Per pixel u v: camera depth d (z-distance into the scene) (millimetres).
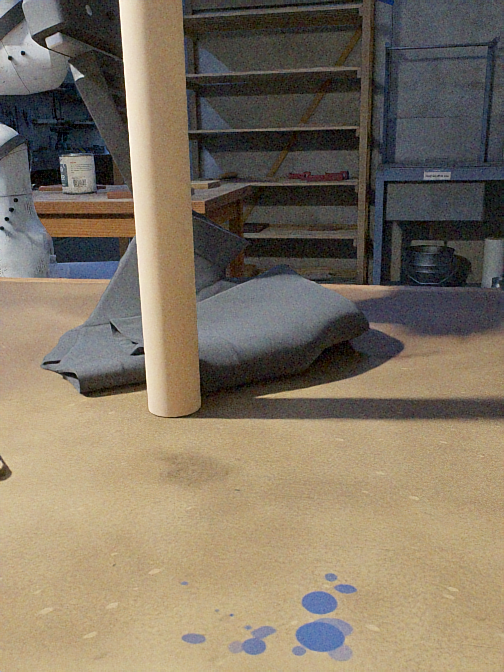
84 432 292
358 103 3831
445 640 168
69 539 214
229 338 340
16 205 950
